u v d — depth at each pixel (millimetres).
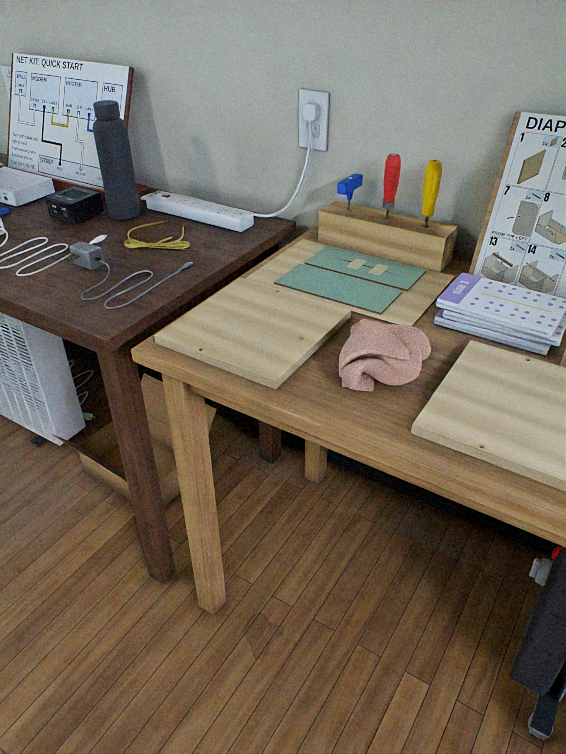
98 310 1062
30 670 1292
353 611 1396
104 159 1314
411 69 1096
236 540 1563
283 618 1383
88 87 1479
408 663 1295
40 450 1847
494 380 857
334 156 1269
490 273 1078
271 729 1191
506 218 1048
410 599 1419
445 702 1229
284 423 914
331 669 1286
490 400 821
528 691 1245
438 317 998
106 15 1401
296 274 1148
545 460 726
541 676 1114
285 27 1183
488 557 1512
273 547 1544
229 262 1212
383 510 1639
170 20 1315
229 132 1382
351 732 1184
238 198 1467
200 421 1064
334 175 1292
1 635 1358
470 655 1308
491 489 709
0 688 1262
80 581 1469
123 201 1370
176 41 1334
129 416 1140
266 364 896
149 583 1462
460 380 858
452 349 949
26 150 1629
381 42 1100
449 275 1146
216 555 1295
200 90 1366
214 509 1218
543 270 1033
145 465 1236
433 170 1094
